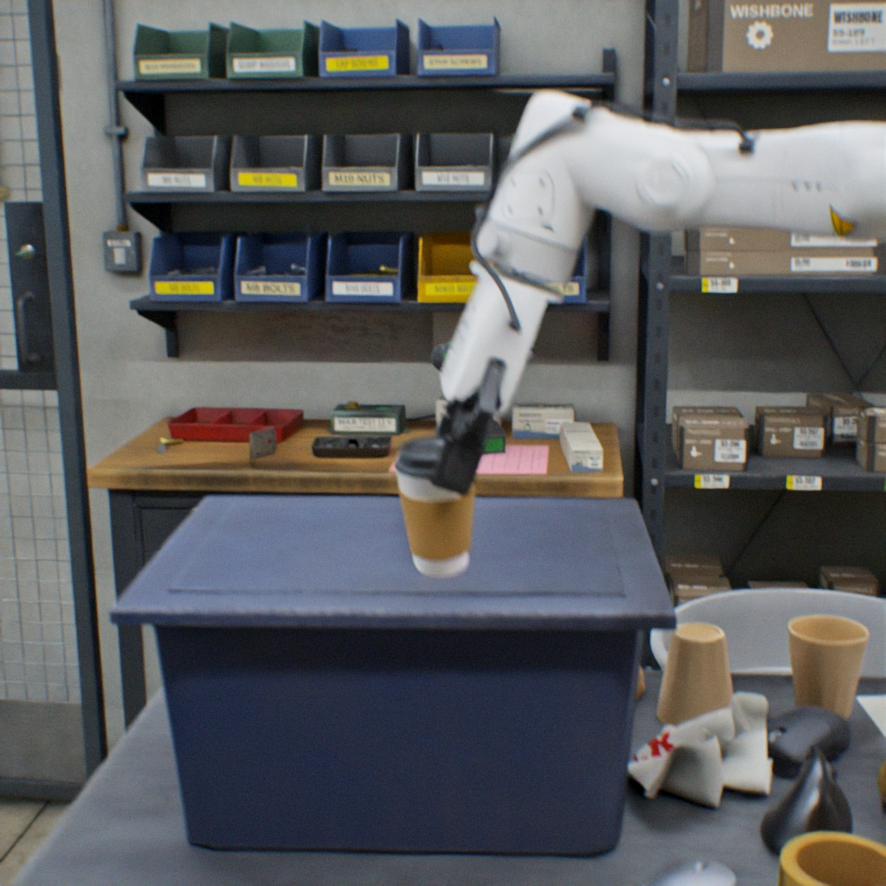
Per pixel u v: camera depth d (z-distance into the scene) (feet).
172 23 9.252
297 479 8.195
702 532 9.690
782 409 8.574
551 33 8.998
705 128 9.033
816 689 4.584
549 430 9.012
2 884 8.991
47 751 9.910
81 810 4.079
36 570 10.329
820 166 3.215
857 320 9.221
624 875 3.692
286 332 9.676
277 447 8.856
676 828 3.939
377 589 3.656
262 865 3.760
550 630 3.572
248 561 3.909
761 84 7.507
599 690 3.618
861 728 4.590
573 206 3.183
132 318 9.776
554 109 3.137
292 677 3.655
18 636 10.478
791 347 9.312
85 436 10.029
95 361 9.883
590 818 3.739
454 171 8.396
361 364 9.671
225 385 9.819
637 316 9.284
